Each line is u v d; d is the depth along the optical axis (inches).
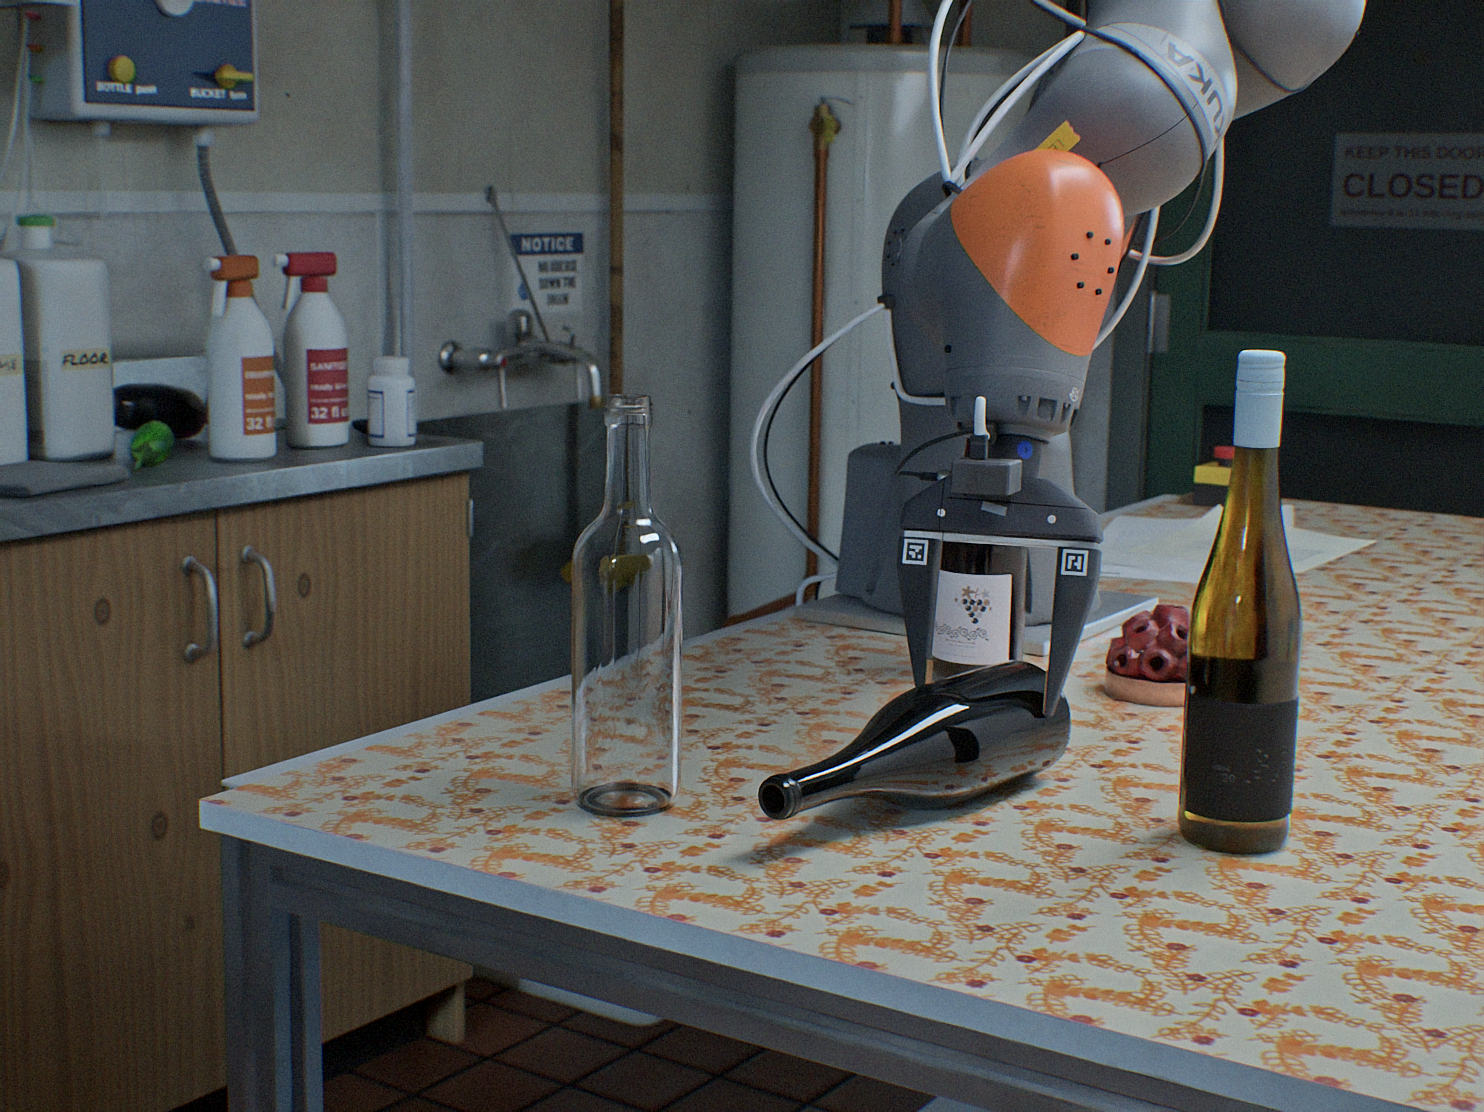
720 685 72.13
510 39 140.45
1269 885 52.52
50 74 108.38
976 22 165.84
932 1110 93.03
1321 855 54.93
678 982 50.68
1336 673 75.39
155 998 101.90
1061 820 57.55
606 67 148.97
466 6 136.65
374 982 114.51
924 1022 46.41
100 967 98.92
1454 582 93.08
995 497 59.80
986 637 72.23
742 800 58.91
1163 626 70.91
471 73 137.75
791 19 167.07
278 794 58.78
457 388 140.12
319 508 107.04
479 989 130.13
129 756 98.87
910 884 52.14
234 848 58.20
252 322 104.66
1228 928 49.44
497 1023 125.00
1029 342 58.89
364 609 110.54
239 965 58.77
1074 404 59.96
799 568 153.18
